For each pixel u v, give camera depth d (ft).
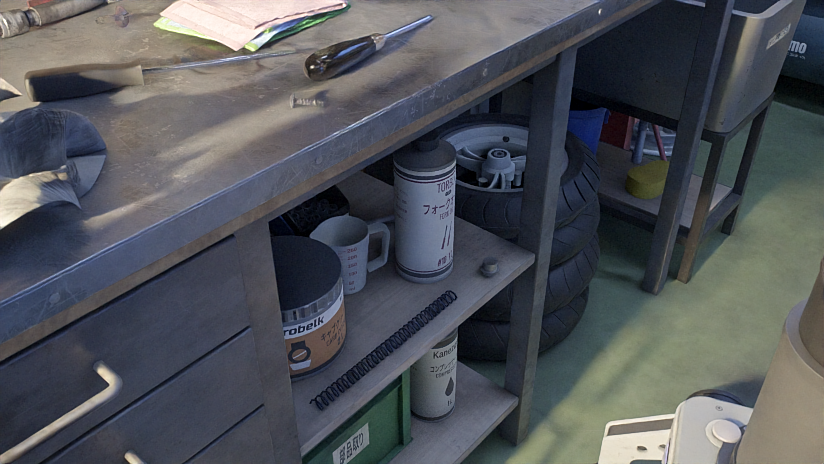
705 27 4.615
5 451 1.739
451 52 2.608
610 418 4.826
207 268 2.003
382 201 4.178
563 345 5.367
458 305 3.466
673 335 5.443
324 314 2.975
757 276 5.983
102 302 1.754
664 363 5.217
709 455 3.001
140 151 2.058
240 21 2.667
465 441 4.141
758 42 4.772
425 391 4.106
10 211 1.643
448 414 4.271
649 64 5.266
